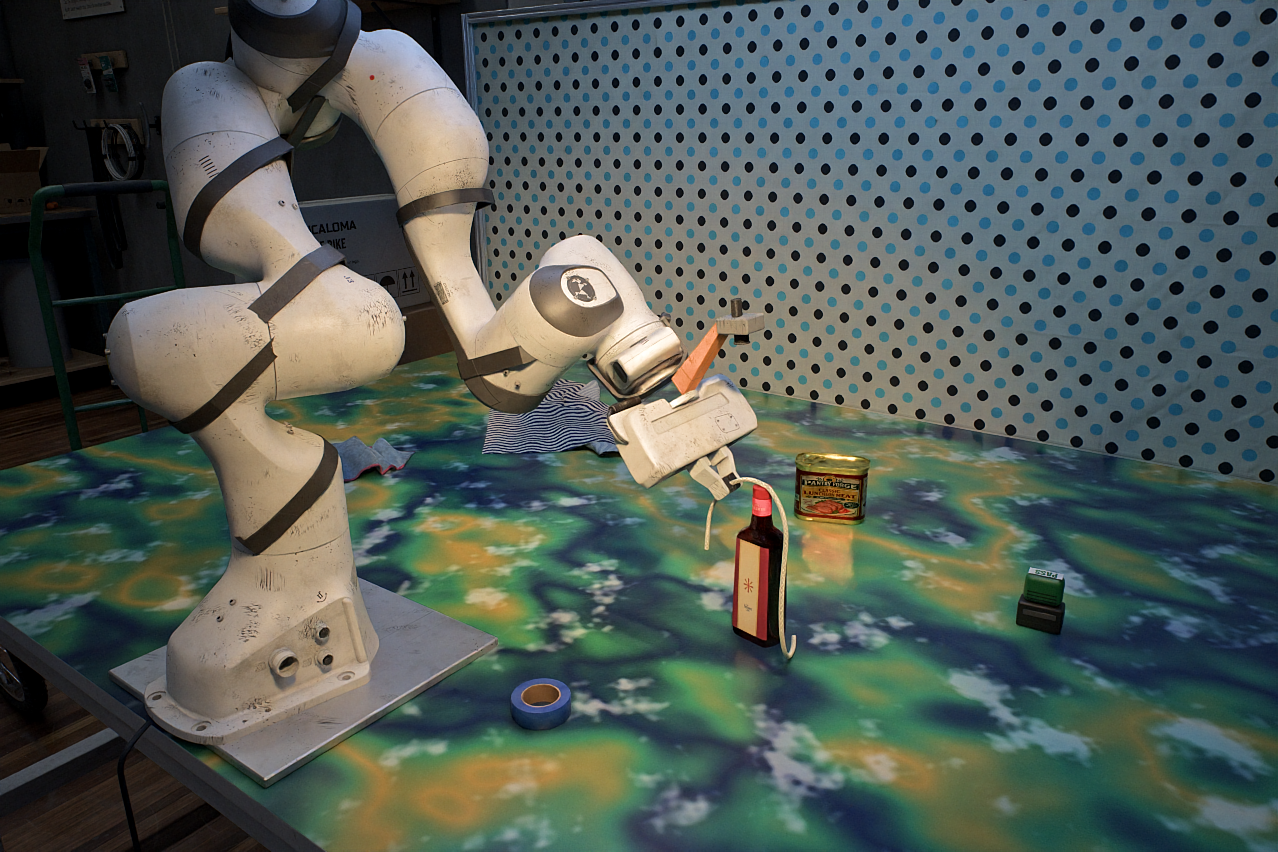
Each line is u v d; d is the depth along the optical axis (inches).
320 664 35.57
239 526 34.39
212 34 145.36
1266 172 51.70
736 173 71.47
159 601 43.35
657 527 50.62
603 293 36.92
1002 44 58.02
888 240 65.64
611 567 46.17
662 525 50.86
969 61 59.42
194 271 166.58
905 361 67.21
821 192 67.72
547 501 54.21
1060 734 33.41
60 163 185.38
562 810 30.00
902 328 66.70
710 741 33.24
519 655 38.68
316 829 29.30
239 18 34.69
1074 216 58.09
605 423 66.31
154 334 30.79
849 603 42.53
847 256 67.79
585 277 36.76
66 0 167.33
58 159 185.43
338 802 30.45
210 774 32.32
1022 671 37.21
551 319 35.38
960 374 65.03
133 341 30.61
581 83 78.00
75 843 69.18
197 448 63.62
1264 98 50.91
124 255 179.94
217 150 33.93
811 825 29.25
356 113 38.27
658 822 29.44
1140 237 56.22
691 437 37.89
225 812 33.42
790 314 71.82
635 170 77.00
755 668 37.60
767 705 35.23
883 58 62.60
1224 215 53.39
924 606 42.20
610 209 79.59
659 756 32.48
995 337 62.93
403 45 38.02
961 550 47.58
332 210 110.62
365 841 28.79
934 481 56.56
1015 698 35.50
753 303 73.54
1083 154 56.90
